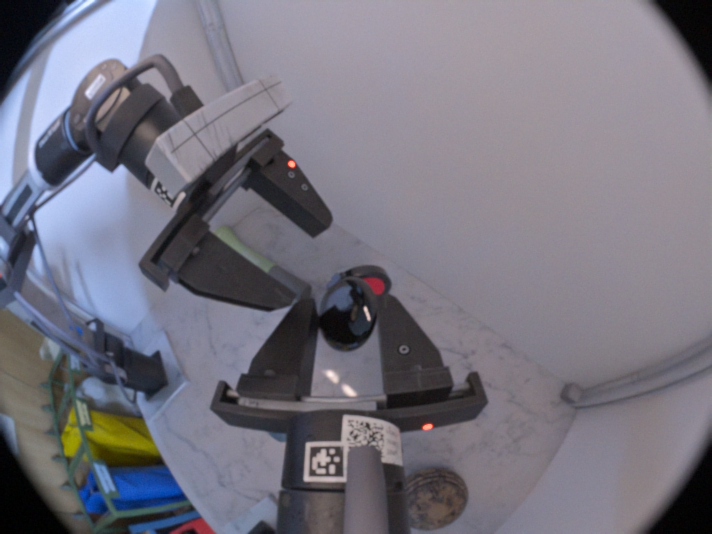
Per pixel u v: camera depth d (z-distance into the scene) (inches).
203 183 5.20
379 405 4.75
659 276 3.63
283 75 10.91
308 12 6.47
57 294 5.15
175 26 7.43
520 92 4.71
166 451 11.11
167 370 14.38
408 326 5.94
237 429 12.55
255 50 10.31
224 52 11.31
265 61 10.72
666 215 2.73
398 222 14.23
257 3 6.91
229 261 5.32
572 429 9.07
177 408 13.23
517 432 10.49
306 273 18.70
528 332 11.64
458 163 8.38
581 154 4.48
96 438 15.93
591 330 7.62
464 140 7.45
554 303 8.87
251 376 4.58
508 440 10.36
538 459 8.98
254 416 4.00
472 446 10.70
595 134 3.72
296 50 8.80
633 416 4.57
